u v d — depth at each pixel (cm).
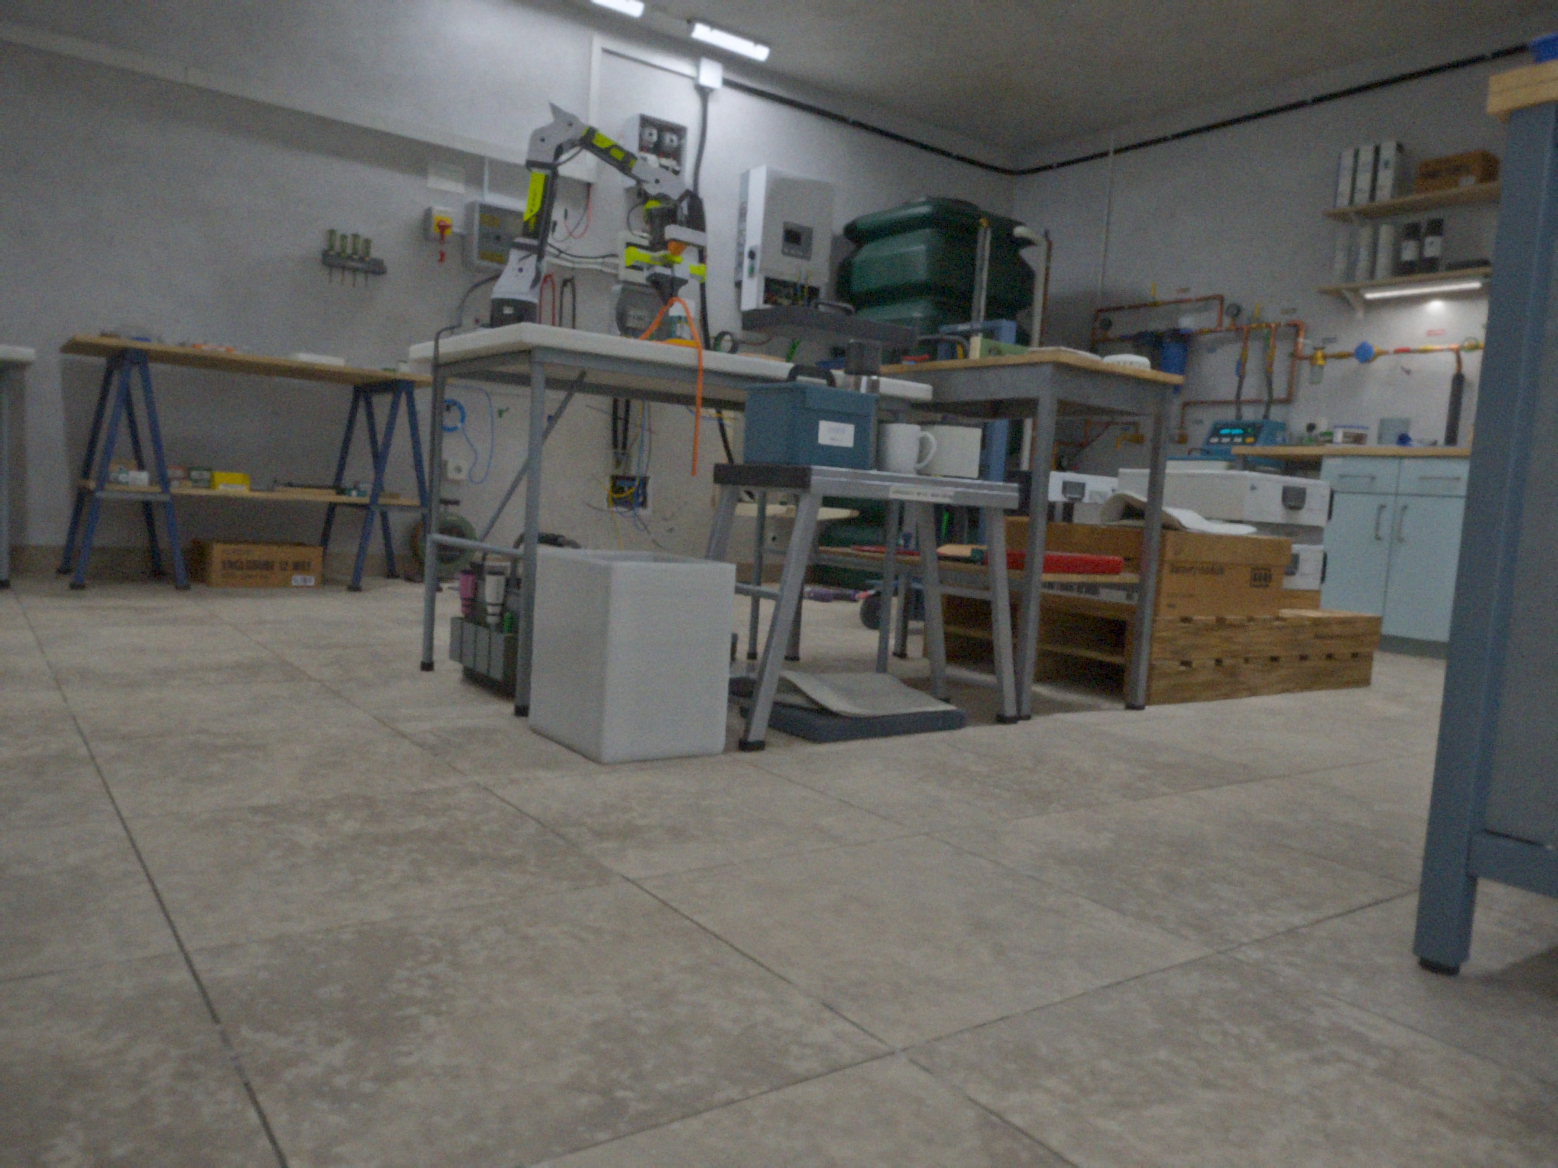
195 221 427.9
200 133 425.8
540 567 199.4
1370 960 119.8
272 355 420.1
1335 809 185.2
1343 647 328.6
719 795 168.1
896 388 255.6
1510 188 111.7
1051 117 608.2
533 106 499.2
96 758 165.2
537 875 128.5
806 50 540.2
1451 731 115.8
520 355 214.4
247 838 134.5
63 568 406.3
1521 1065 97.9
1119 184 614.6
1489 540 113.1
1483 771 115.1
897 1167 76.4
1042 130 629.7
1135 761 212.0
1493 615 112.8
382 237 467.9
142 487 374.9
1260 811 180.5
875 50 534.7
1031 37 508.3
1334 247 519.3
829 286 603.4
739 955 110.0
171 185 422.1
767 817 158.2
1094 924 125.0
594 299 525.7
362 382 444.6
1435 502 433.0
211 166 429.1
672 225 224.6
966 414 300.2
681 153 535.6
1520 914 138.3
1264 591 303.3
